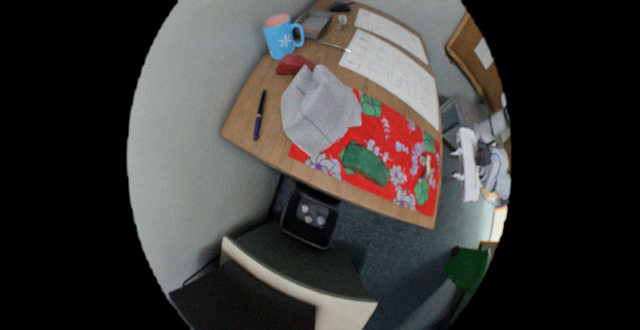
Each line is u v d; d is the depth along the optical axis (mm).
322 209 1140
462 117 401
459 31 234
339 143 317
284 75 364
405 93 355
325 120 301
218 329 80
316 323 327
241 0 175
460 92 597
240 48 283
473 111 398
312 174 303
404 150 314
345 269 657
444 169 1204
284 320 231
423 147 316
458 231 992
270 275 381
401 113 339
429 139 322
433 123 336
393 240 1061
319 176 302
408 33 467
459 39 282
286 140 319
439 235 1023
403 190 292
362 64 376
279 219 1120
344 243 1075
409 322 722
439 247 984
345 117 321
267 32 278
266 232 730
